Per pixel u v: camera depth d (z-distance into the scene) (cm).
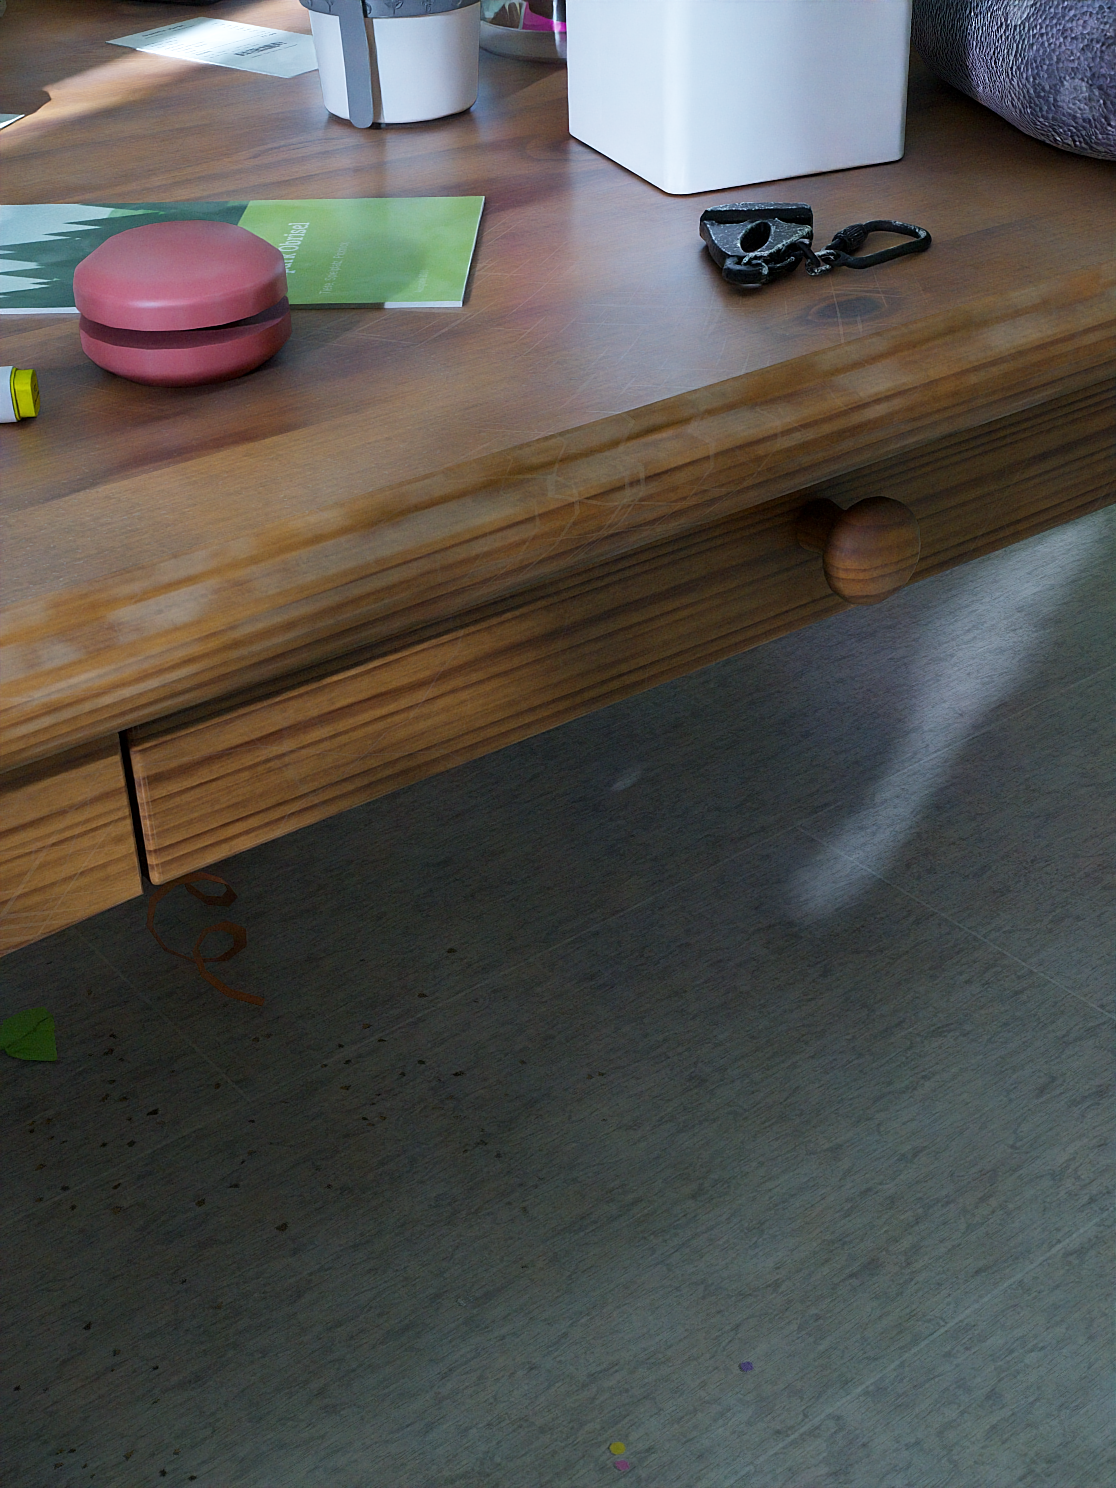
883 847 114.6
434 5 72.7
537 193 68.1
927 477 66.0
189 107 78.7
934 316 57.5
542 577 51.2
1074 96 66.7
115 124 77.0
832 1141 94.8
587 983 105.1
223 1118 97.3
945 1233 89.7
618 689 61.7
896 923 108.7
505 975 105.9
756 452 53.4
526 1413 82.0
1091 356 59.7
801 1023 101.9
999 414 58.9
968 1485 78.5
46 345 57.5
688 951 107.1
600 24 69.2
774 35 65.8
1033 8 66.6
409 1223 91.1
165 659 45.2
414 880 113.3
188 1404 82.9
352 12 72.3
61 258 63.4
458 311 58.8
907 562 61.8
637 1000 103.9
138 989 105.8
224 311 53.0
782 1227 90.2
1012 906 109.6
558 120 75.6
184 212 67.0
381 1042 101.7
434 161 71.6
